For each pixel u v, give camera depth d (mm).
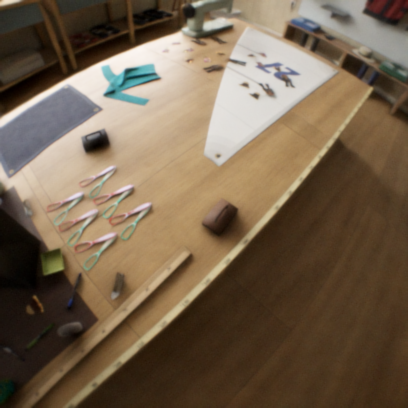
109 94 1229
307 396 1047
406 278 1415
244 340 1213
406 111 2512
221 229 836
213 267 803
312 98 1342
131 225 859
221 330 1237
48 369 584
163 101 1213
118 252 805
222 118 1168
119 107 1176
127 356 637
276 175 1013
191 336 1212
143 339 669
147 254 810
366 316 1281
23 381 557
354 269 1446
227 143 1084
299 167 1046
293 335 1230
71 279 741
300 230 1574
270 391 1064
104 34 2425
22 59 1966
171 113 1167
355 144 2065
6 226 592
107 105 1183
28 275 689
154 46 1555
